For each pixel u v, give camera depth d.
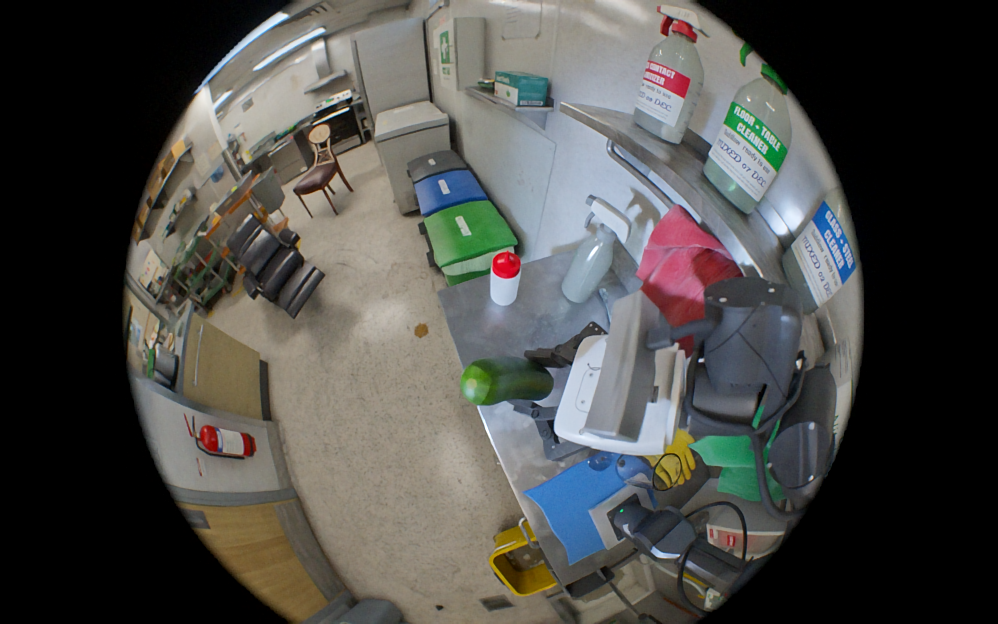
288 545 0.432
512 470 0.373
